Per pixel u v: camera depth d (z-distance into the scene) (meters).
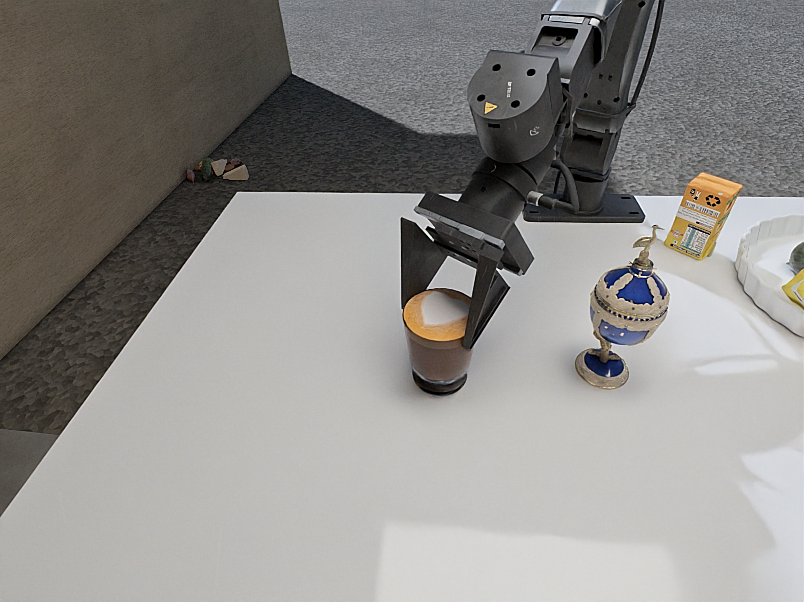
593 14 0.406
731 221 0.717
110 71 1.930
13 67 1.521
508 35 4.559
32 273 1.631
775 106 2.909
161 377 0.528
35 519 0.411
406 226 0.434
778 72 3.394
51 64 1.658
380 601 0.353
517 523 0.392
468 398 0.489
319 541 0.387
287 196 0.835
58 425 1.334
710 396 0.479
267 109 3.252
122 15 1.978
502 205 0.405
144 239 2.056
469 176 2.376
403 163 2.520
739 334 0.541
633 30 0.549
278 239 0.731
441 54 4.139
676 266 0.640
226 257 0.700
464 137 2.748
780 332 0.541
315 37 4.835
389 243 0.710
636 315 0.414
